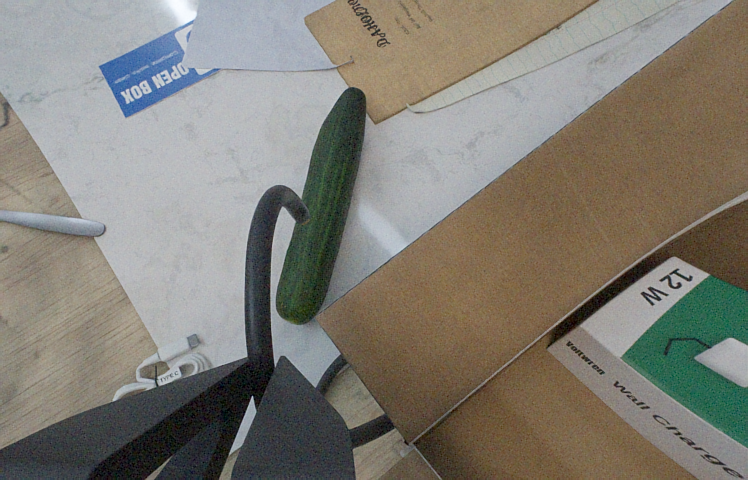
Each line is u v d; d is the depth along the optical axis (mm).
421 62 389
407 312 179
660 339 239
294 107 398
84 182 400
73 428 85
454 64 384
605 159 191
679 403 228
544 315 190
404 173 358
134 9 471
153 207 380
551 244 189
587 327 246
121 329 346
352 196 357
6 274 379
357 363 176
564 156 187
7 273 379
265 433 81
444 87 378
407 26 406
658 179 195
